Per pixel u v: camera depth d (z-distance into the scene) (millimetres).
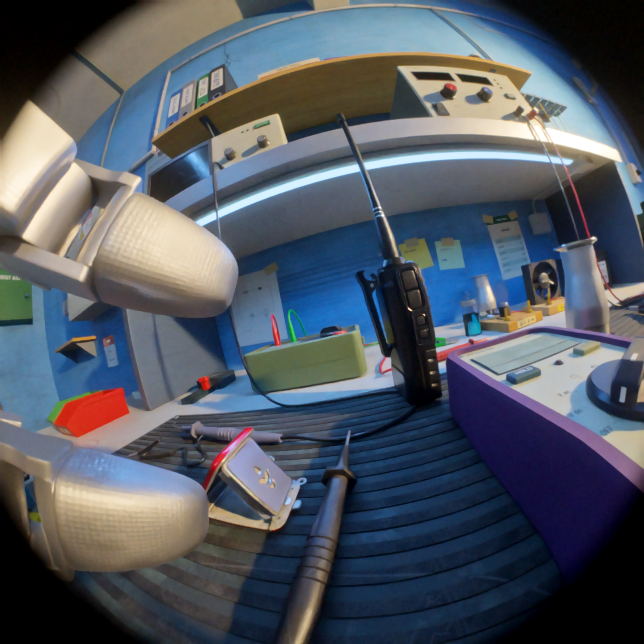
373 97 409
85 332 701
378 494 80
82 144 717
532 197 403
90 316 634
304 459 123
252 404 260
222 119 391
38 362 730
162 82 588
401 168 291
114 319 653
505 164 264
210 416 232
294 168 254
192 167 304
